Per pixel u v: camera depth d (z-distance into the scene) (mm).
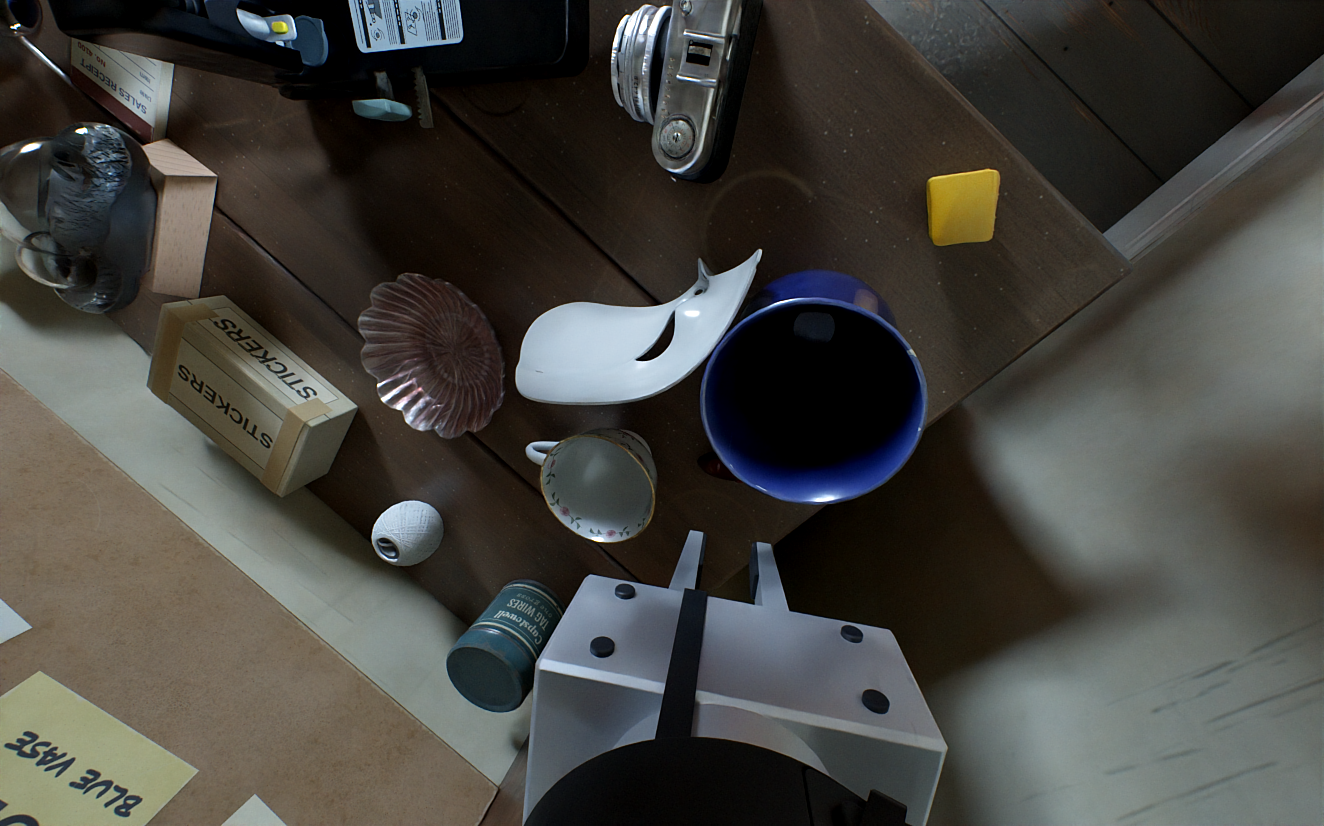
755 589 218
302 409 438
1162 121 823
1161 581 414
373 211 400
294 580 478
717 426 206
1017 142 881
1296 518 371
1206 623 368
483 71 309
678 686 115
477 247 387
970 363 325
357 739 419
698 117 249
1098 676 400
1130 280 752
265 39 306
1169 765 329
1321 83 703
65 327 497
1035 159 883
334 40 325
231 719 380
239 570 444
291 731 396
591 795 84
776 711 114
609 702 118
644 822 75
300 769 385
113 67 404
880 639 144
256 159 411
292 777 380
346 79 332
